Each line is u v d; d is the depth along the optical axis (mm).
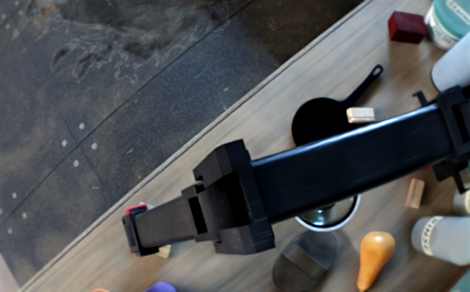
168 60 1681
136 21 1749
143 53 1706
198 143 671
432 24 614
